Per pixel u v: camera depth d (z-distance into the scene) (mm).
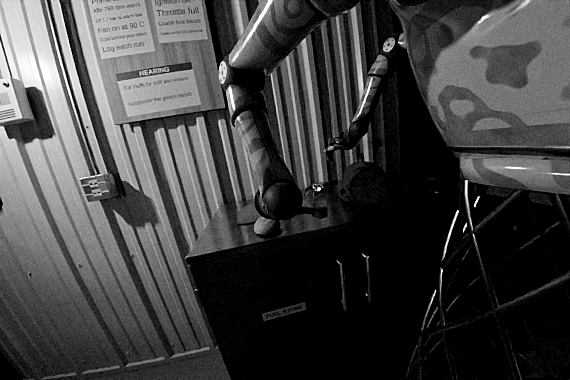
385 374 605
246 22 706
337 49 805
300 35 187
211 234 506
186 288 882
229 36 718
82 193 738
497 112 135
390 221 471
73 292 808
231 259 415
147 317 877
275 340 484
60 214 737
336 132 873
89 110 680
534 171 122
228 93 263
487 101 138
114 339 889
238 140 810
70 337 847
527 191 129
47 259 754
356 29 788
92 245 785
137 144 742
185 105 716
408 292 536
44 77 633
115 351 884
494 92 130
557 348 547
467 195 180
